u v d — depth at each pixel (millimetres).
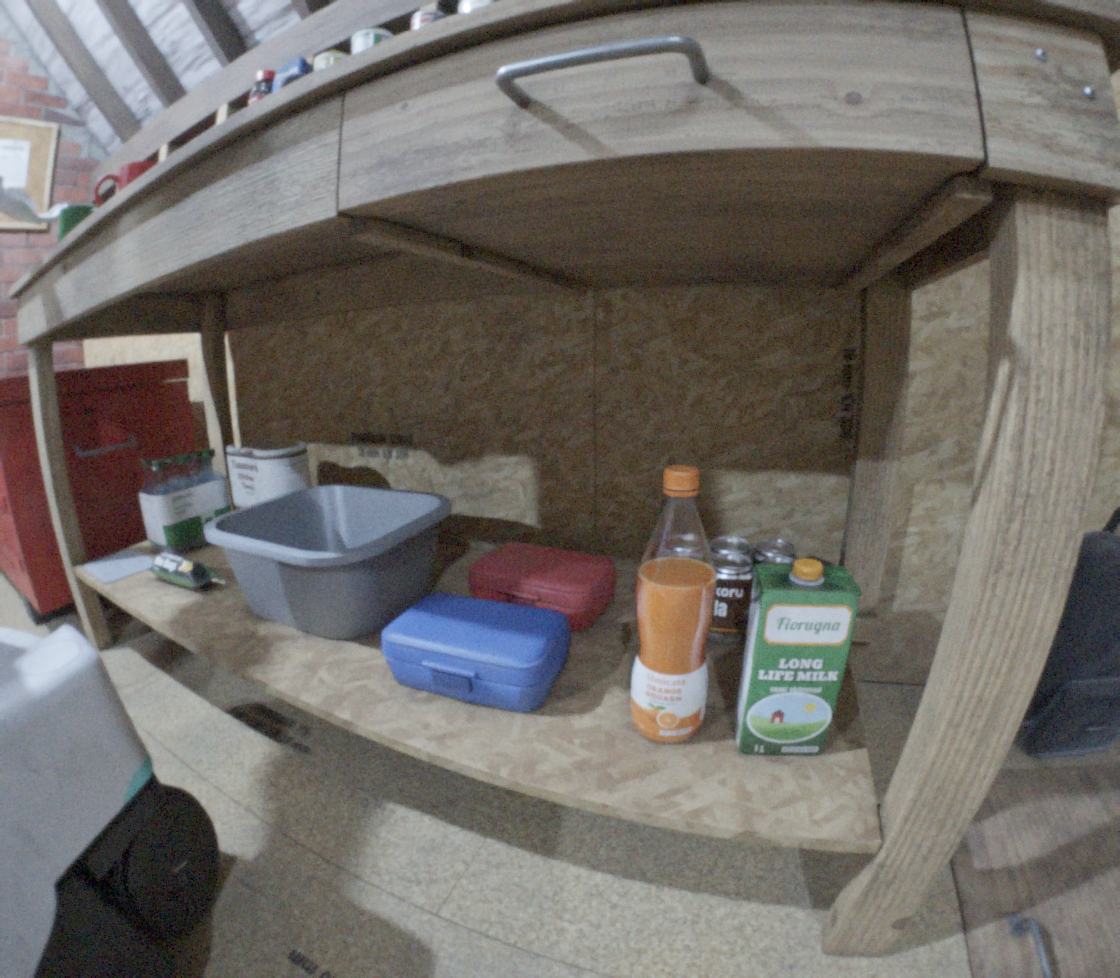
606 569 753
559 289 757
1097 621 525
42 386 702
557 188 321
